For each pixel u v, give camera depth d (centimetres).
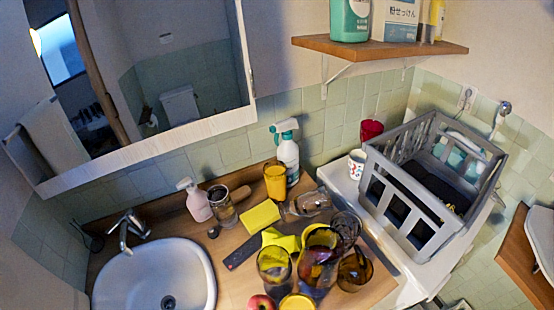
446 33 58.4
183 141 40.6
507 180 49.2
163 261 58.8
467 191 53.0
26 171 25.7
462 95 61.7
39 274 22.3
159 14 26.0
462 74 59.0
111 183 52.0
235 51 34.9
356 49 33.8
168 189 62.3
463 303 68.4
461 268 74.9
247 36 47.4
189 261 59.9
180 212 65.5
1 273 13.3
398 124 98.7
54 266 33.4
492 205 47.1
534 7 20.9
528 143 38.4
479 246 64.2
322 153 84.0
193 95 36.3
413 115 70.6
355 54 33.5
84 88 26.1
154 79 31.5
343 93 70.7
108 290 45.1
